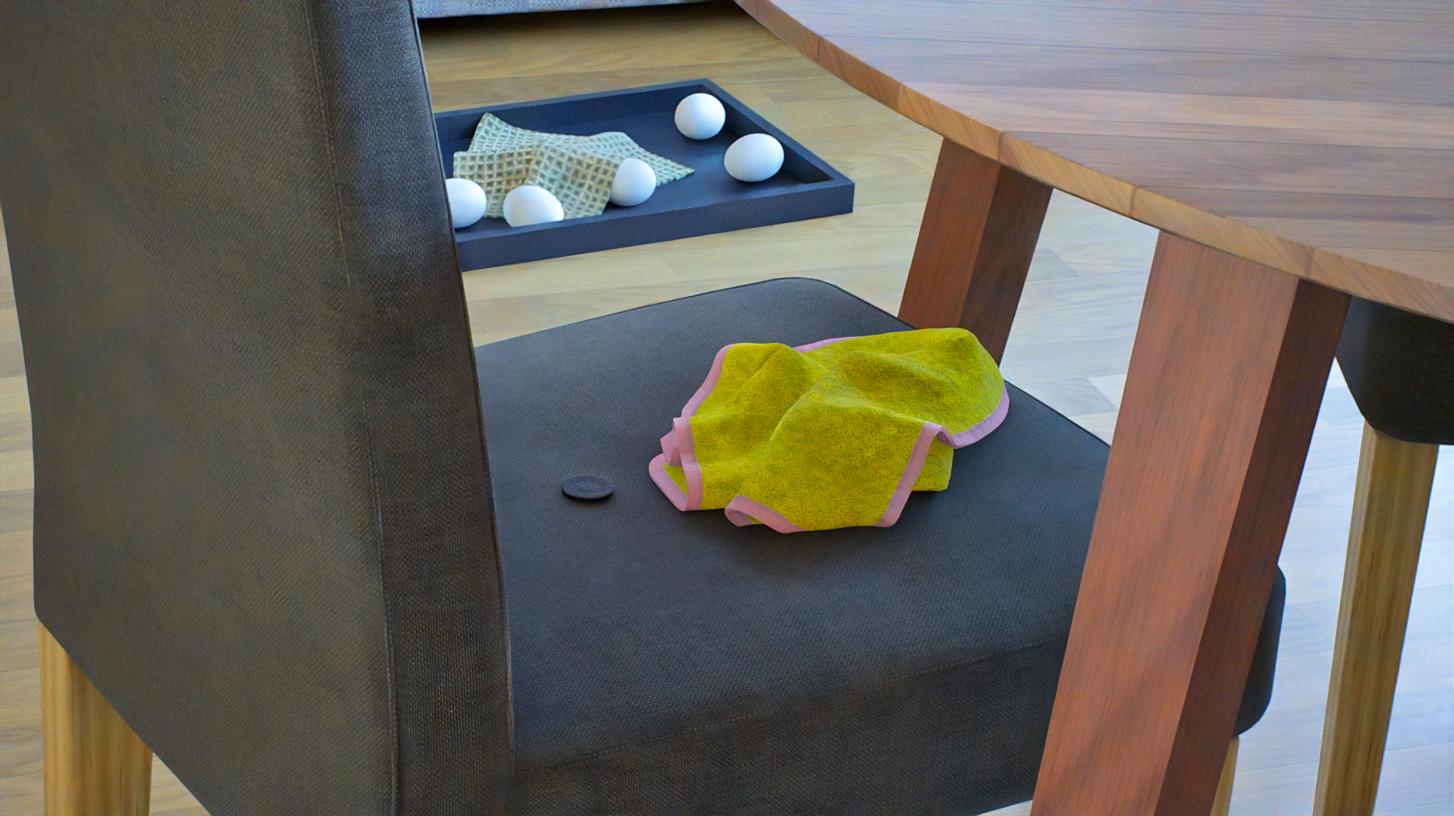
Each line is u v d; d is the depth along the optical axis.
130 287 1.354
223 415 1.311
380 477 1.233
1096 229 3.101
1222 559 1.249
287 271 1.216
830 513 1.508
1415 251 1.070
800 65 3.467
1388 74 1.223
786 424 1.544
